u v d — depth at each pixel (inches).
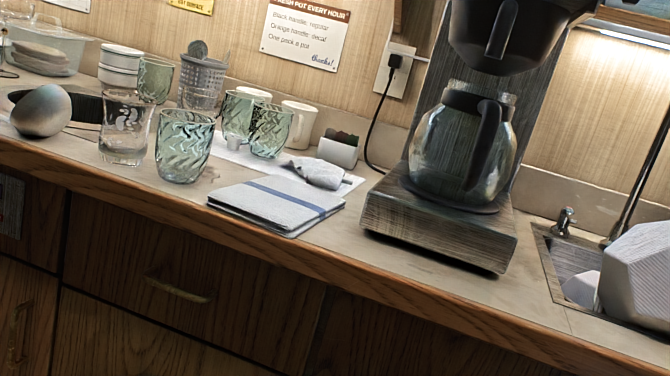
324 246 27.68
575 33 43.29
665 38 39.92
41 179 30.80
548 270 32.90
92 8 54.73
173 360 32.27
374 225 30.02
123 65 49.75
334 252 27.24
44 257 33.31
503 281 29.41
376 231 30.13
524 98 37.48
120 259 31.75
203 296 29.32
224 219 28.02
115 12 54.12
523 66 29.36
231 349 30.95
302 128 45.35
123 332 32.86
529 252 35.76
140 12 53.36
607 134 44.21
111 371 33.79
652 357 24.92
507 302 26.77
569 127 44.89
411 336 27.71
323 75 49.66
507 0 25.91
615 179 44.77
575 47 43.50
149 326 32.22
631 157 44.09
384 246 29.90
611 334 26.25
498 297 27.08
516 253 34.83
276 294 29.37
